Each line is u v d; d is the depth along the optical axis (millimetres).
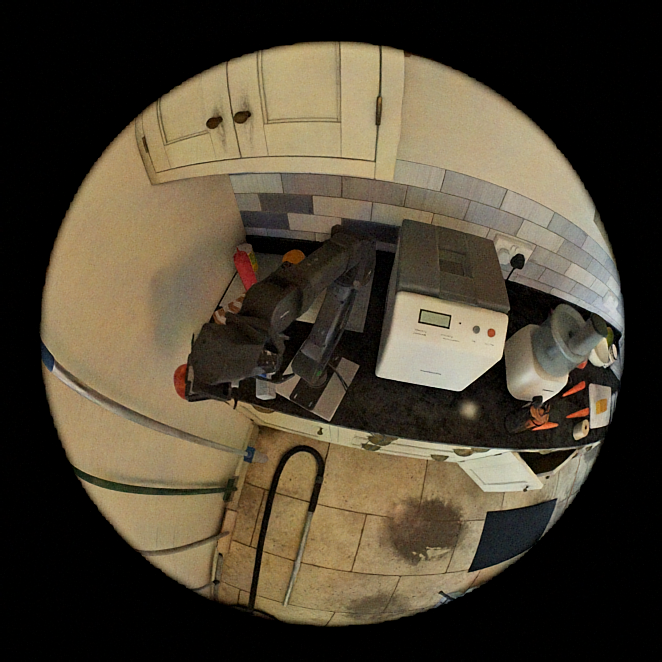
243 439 1332
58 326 275
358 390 723
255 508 1273
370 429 666
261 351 345
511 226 657
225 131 332
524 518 1083
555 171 415
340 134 322
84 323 357
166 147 354
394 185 676
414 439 653
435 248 574
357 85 241
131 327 508
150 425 472
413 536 1165
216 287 864
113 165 294
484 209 647
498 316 490
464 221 711
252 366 318
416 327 515
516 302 879
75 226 261
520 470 778
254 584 921
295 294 350
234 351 275
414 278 524
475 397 698
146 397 586
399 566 1061
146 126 287
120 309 463
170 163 392
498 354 491
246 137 343
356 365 750
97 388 407
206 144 356
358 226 843
